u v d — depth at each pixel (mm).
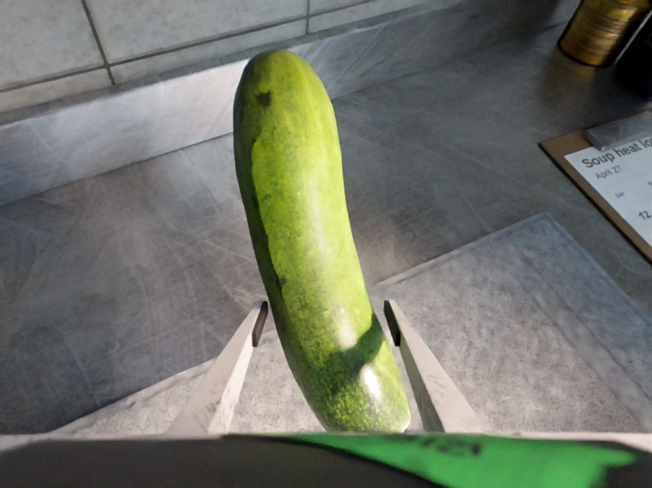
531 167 517
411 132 532
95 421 333
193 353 369
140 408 340
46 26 352
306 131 178
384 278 422
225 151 492
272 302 179
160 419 337
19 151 397
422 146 521
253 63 187
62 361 358
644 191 505
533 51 641
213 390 119
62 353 361
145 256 414
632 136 538
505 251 446
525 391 372
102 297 389
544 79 608
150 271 406
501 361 384
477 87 588
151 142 460
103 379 353
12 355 357
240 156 184
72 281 395
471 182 497
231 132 508
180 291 398
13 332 367
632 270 451
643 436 65
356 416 162
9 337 365
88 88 405
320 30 486
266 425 341
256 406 348
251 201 180
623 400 375
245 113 183
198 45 427
